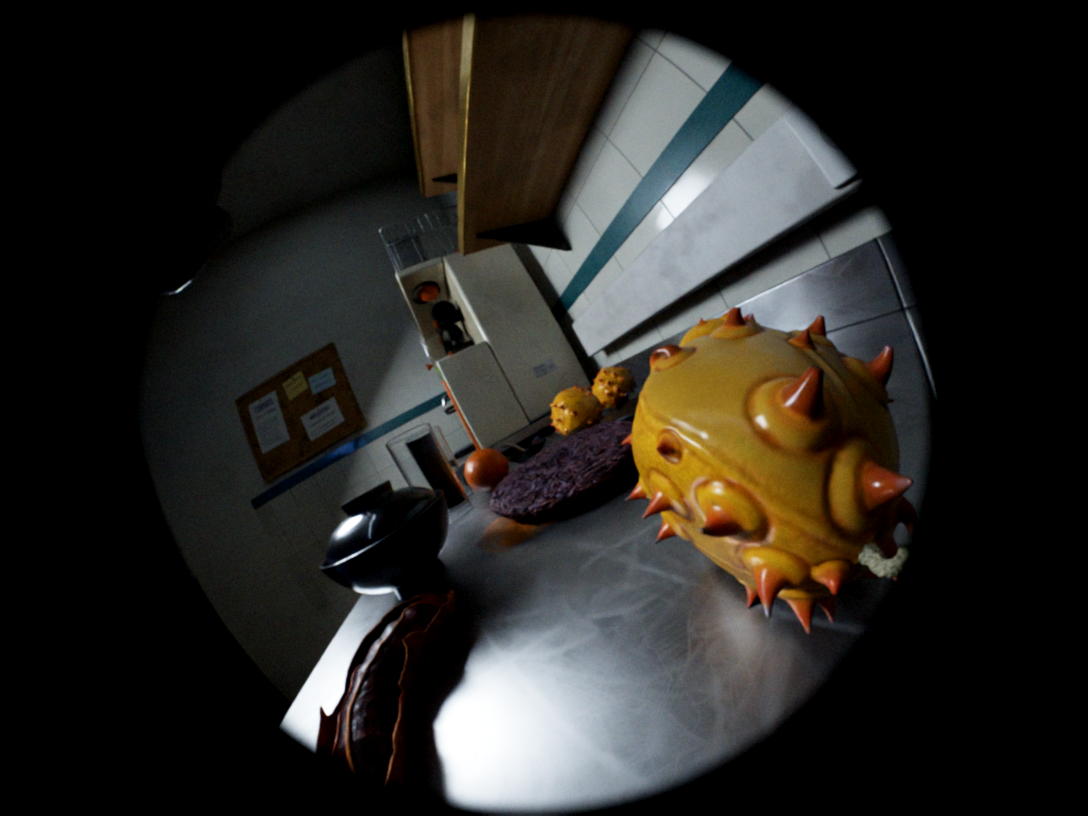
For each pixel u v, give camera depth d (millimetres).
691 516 57
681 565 83
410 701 65
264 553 749
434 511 164
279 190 765
